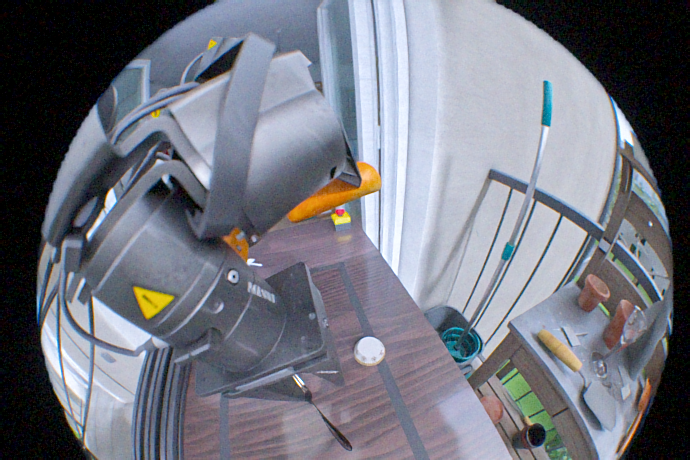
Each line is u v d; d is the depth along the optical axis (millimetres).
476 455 277
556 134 617
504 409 722
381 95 630
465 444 296
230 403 372
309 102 65
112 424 708
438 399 367
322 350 107
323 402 378
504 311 1787
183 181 55
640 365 156
